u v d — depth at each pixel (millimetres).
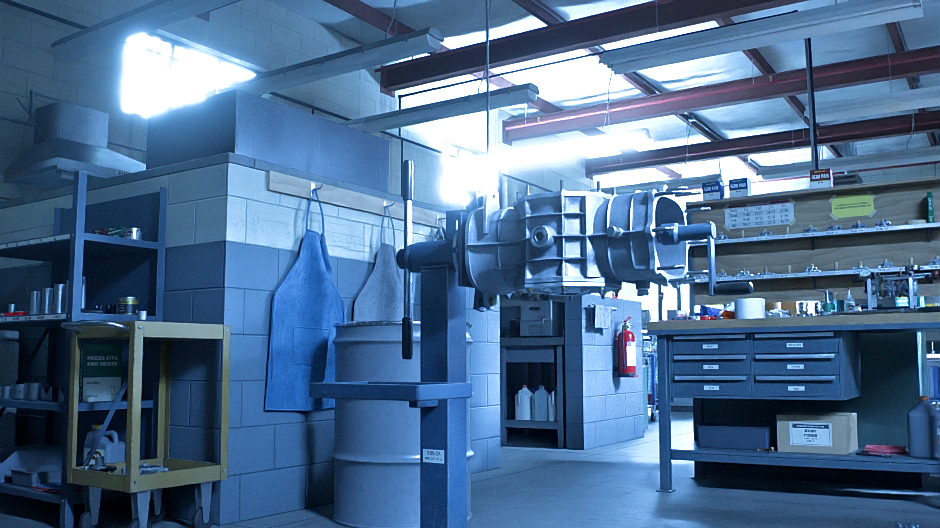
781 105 11704
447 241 1978
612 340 7044
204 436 3609
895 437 4443
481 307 1915
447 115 7631
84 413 4078
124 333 3161
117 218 4063
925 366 4786
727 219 4977
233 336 3640
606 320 6787
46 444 4103
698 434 4511
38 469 3786
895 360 4478
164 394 3705
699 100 10551
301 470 3932
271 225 3870
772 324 4123
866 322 3885
